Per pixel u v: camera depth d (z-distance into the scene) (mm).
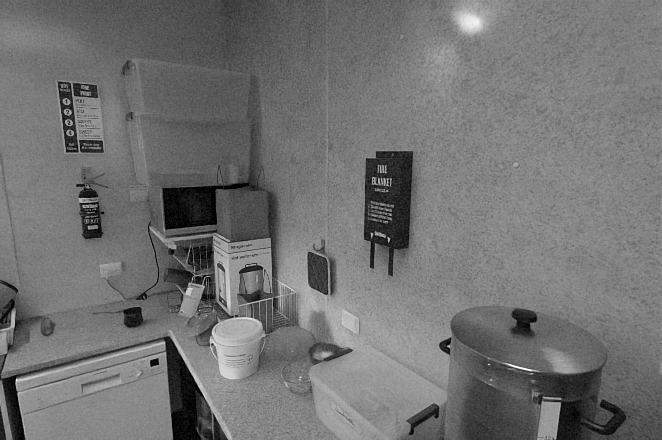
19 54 1877
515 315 730
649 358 750
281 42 1836
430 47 1111
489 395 667
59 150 2030
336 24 1467
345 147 1499
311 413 1324
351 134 1459
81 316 2086
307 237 1818
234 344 1475
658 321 732
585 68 791
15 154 1927
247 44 2162
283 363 1638
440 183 1131
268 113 2029
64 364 1712
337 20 1460
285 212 1982
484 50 972
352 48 1403
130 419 1878
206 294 2297
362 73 1371
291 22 1741
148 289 2381
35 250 2036
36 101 1943
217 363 1633
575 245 841
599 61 769
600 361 644
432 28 1099
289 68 1798
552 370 615
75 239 2134
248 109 2242
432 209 1166
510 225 962
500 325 740
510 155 943
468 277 1082
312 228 1771
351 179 1487
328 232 1661
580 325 848
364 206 1438
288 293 2048
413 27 1156
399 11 1196
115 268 2246
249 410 1337
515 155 933
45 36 1924
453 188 1094
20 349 1734
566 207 848
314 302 1825
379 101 1312
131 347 1866
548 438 635
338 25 1458
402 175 1194
